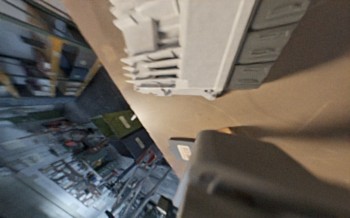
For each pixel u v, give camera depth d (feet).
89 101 7.637
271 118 0.350
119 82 0.653
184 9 0.235
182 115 0.540
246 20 0.184
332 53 0.227
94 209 18.539
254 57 0.209
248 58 0.214
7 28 2.739
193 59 0.266
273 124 0.356
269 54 0.196
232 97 0.375
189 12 0.221
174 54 0.318
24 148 14.254
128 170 6.579
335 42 0.218
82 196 17.664
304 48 0.241
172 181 8.002
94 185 18.395
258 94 0.332
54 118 12.643
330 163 0.335
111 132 4.713
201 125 0.513
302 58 0.251
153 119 0.685
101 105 6.966
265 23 0.180
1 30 2.748
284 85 0.291
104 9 0.437
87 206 17.772
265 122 0.365
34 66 4.173
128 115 4.311
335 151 0.313
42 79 4.151
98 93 6.250
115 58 0.558
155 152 6.729
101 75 5.076
